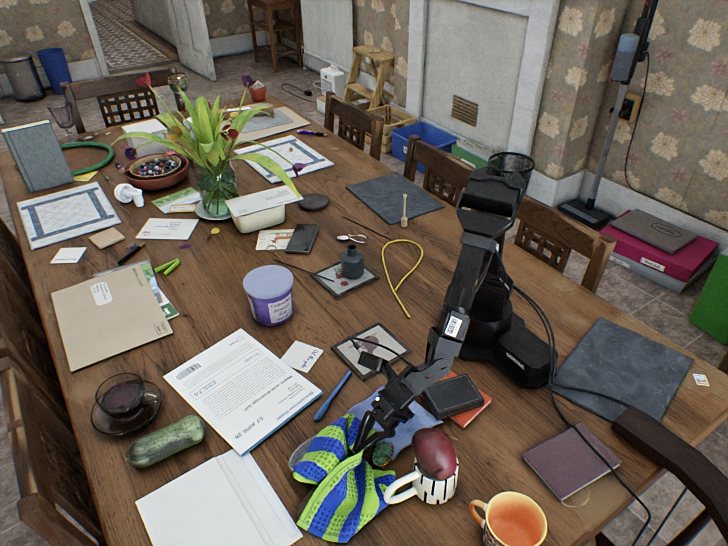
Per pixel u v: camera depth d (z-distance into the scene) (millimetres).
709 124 2477
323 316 1314
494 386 1130
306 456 936
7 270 1500
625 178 2919
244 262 1500
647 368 1156
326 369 1176
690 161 2608
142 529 897
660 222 2711
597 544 1158
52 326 1301
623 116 2743
